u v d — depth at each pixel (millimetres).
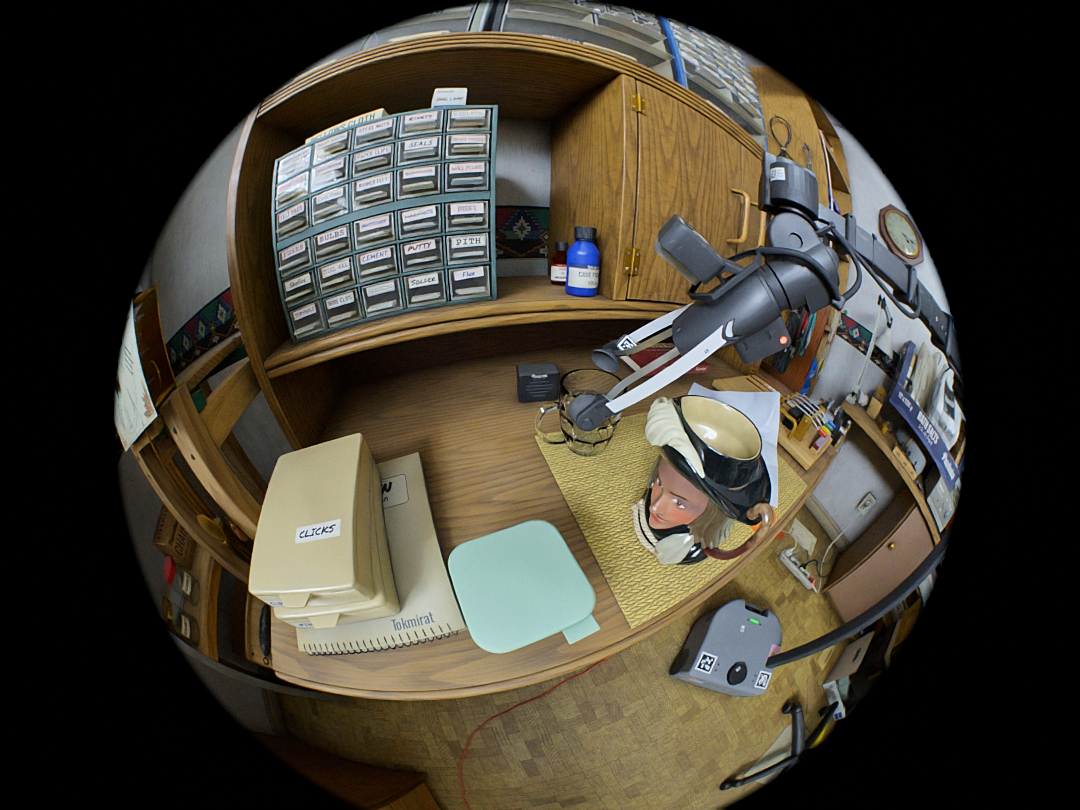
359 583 139
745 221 259
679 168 221
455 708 438
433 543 238
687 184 240
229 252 99
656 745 299
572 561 180
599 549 251
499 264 516
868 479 544
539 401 465
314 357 243
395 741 276
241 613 248
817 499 884
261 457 528
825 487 834
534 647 175
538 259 534
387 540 234
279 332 246
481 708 451
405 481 298
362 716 315
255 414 456
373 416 423
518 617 146
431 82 110
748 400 447
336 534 158
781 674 345
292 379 289
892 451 287
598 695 492
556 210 414
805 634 432
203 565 144
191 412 94
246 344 181
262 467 546
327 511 173
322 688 94
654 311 374
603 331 666
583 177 299
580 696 494
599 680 535
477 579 166
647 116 159
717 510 184
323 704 283
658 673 526
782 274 113
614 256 306
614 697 481
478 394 480
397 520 254
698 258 132
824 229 75
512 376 535
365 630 154
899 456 250
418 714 392
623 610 198
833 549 691
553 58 84
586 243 301
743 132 154
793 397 419
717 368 629
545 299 320
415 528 249
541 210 460
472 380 521
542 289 382
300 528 153
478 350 591
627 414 441
